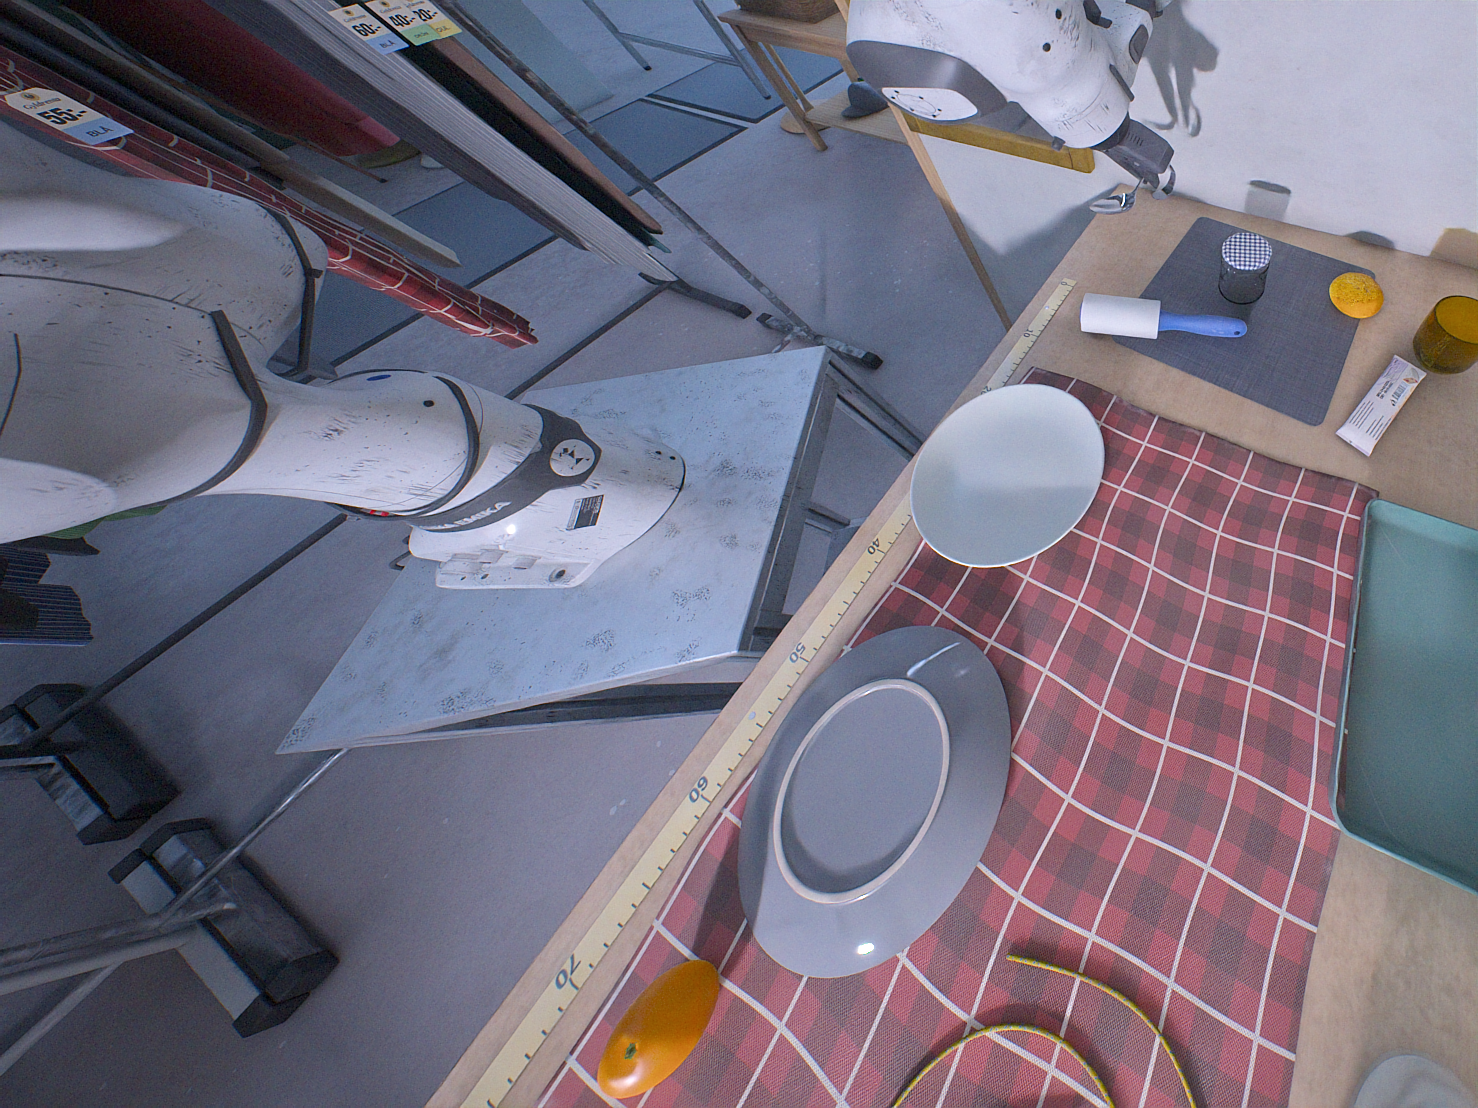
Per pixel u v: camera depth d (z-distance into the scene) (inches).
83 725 41.84
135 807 38.59
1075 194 36.30
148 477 10.79
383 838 38.63
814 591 18.39
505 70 95.67
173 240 11.47
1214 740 15.69
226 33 33.70
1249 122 26.64
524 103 30.57
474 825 39.05
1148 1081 11.84
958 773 14.53
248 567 50.75
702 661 18.63
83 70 30.00
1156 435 22.12
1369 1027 12.33
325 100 37.64
